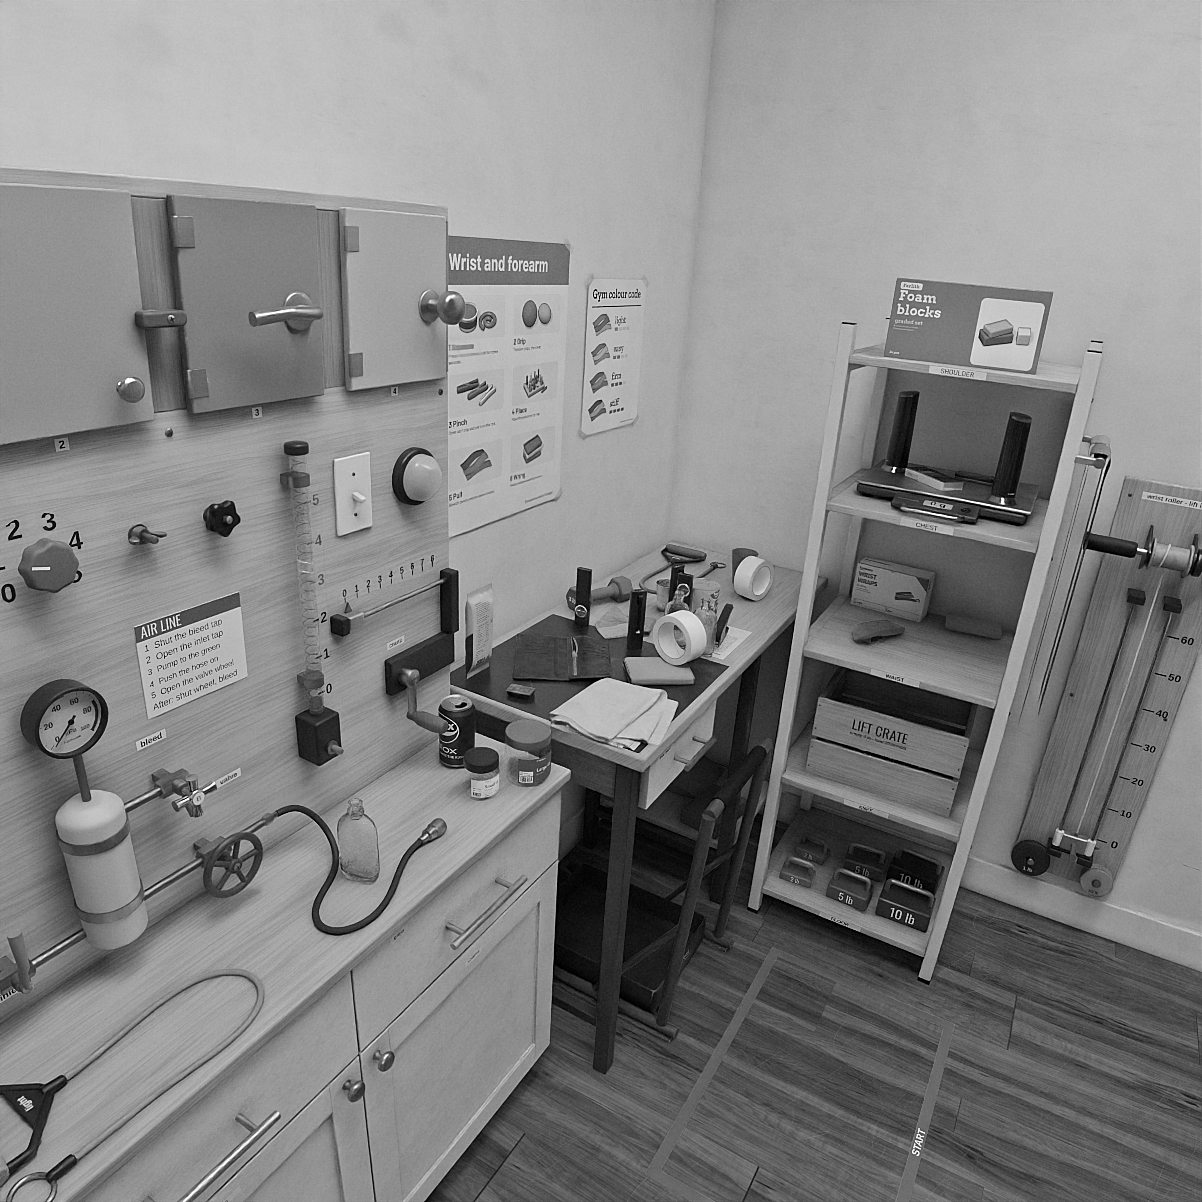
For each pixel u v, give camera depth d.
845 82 1.977
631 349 2.115
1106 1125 1.723
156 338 0.910
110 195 0.812
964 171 1.908
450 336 1.523
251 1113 0.986
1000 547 2.120
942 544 2.193
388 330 1.190
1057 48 1.740
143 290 0.883
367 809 1.360
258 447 1.066
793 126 2.069
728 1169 1.617
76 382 0.831
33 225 0.757
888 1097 1.782
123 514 0.927
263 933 1.097
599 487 2.154
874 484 1.890
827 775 2.115
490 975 1.466
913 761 1.992
